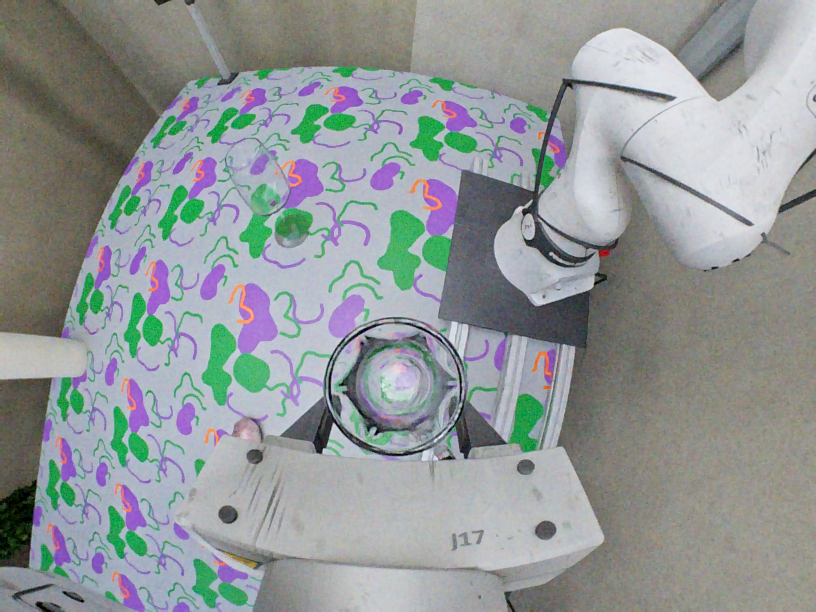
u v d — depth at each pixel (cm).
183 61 61.6
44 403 56.7
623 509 39.3
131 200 51.2
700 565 19.1
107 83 56.7
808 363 15.4
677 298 43.6
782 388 17.9
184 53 58.2
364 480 7.4
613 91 14.7
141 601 28.1
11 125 33.7
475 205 49.2
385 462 8.1
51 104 41.7
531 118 61.2
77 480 33.5
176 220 50.2
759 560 13.2
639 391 50.3
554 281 38.5
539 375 46.8
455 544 5.2
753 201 8.7
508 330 44.6
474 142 57.2
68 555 27.9
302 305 47.6
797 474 13.4
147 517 34.4
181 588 30.7
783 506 13.5
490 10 42.6
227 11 45.9
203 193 51.8
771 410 18.6
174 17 44.3
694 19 24.7
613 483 46.4
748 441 20.4
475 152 56.5
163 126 57.4
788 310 18.8
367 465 8.0
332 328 47.0
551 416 42.3
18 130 35.8
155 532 33.7
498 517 5.9
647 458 39.7
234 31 53.3
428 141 56.5
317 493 6.7
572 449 69.5
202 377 43.6
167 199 51.4
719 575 16.3
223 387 43.6
